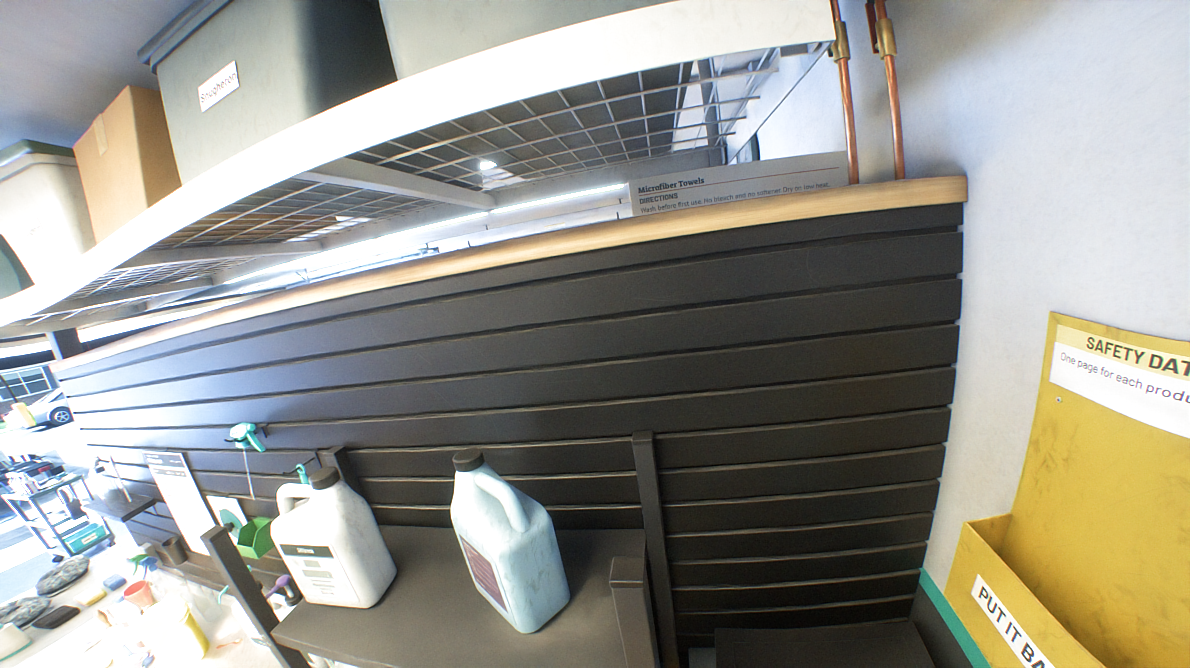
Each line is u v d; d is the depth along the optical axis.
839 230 0.547
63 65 0.459
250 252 0.864
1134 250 0.254
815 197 0.530
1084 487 0.320
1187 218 0.217
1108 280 0.285
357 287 0.696
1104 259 0.286
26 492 2.369
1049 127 0.321
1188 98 0.211
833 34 0.289
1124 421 0.274
